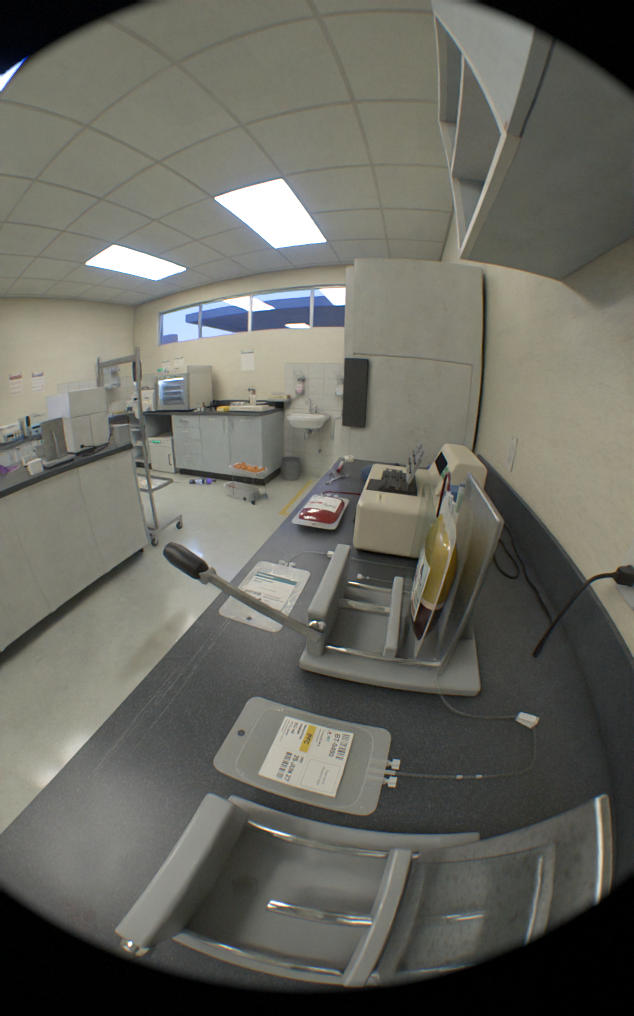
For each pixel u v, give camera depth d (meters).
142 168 0.893
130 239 1.801
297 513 0.861
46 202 0.782
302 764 0.228
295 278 3.199
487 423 1.155
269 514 2.865
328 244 2.419
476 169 0.339
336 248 2.510
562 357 0.492
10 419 2.430
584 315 0.364
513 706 0.263
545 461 0.602
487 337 1.123
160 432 4.219
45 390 2.883
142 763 0.197
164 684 0.317
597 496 0.368
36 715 0.656
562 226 0.230
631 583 0.227
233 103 0.527
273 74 0.352
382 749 0.245
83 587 1.450
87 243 1.591
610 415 0.330
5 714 0.558
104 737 0.212
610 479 0.331
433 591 0.310
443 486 0.391
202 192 1.342
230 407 3.425
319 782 0.205
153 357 4.237
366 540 0.643
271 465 3.711
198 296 3.654
